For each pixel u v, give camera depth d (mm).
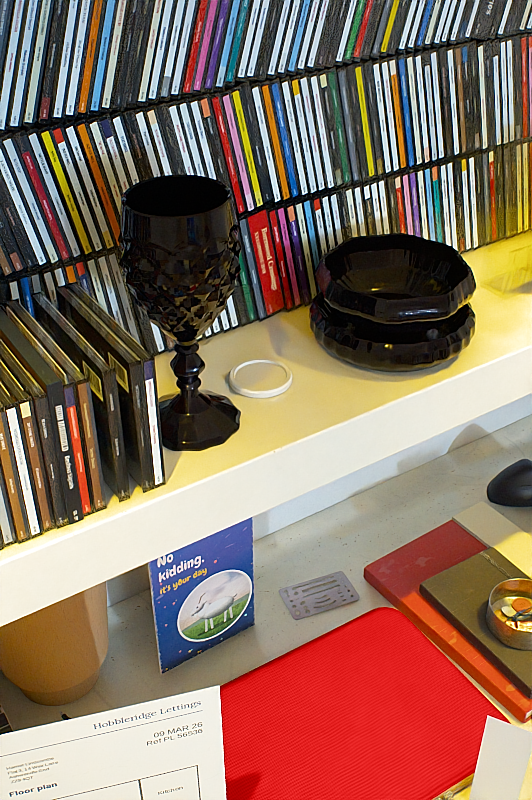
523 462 1417
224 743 1064
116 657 1207
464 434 1551
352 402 862
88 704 1147
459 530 1363
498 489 1428
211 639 1210
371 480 1470
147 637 1234
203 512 792
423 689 1123
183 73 796
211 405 826
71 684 1112
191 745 845
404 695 1116
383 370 892
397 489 1473
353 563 1342
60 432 682
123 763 833
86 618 1097
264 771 1034
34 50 716
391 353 871
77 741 799
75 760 813
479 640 1174
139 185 738
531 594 1219
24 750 787
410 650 1172
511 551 1319
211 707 823
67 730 787
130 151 803
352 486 1451
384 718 1090
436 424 914
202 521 797
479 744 1059
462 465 1520
